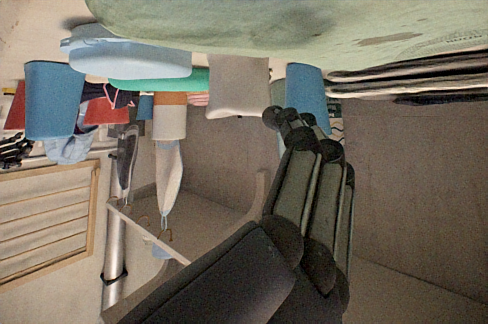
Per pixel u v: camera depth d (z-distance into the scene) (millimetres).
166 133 514
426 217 520
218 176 969
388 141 582
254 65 228
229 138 948
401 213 550
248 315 55
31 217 1188
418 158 539
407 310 436
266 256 60
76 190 1341
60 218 1274
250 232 65
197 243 666
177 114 530
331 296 72
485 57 267
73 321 1272
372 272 538
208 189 1002
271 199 75
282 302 63
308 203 74
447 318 419
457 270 480
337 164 103
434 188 516
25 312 1139
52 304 1215
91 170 1407
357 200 615
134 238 1391
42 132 288
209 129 1035
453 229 489
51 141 914
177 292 58
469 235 473
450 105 496
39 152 954
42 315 1183
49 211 1212
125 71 193
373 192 593
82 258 1316
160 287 62
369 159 606
